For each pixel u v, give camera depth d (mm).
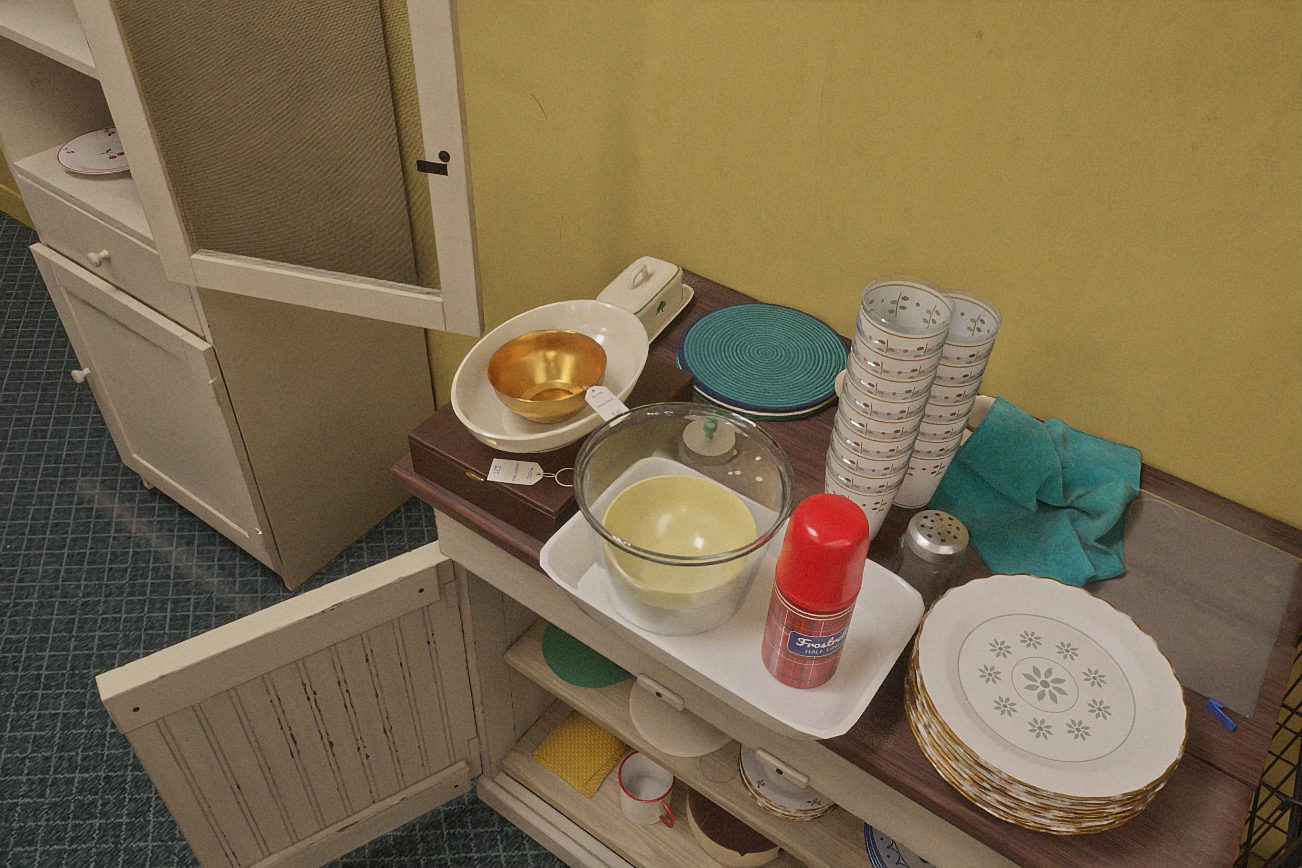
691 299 1405
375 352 1887
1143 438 1206
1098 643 922
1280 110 942
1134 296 1119
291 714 1291
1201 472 1186
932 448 1017
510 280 1752
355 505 2031
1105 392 1203
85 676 1826
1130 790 804
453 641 1379
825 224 1307
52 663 1844
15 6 1464
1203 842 855
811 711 924
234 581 1995
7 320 2576
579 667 1450
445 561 1270
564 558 1012
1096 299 1147
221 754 1266
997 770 813
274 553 1892
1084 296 1153
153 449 1964
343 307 1398
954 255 1222
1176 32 957
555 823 1577
